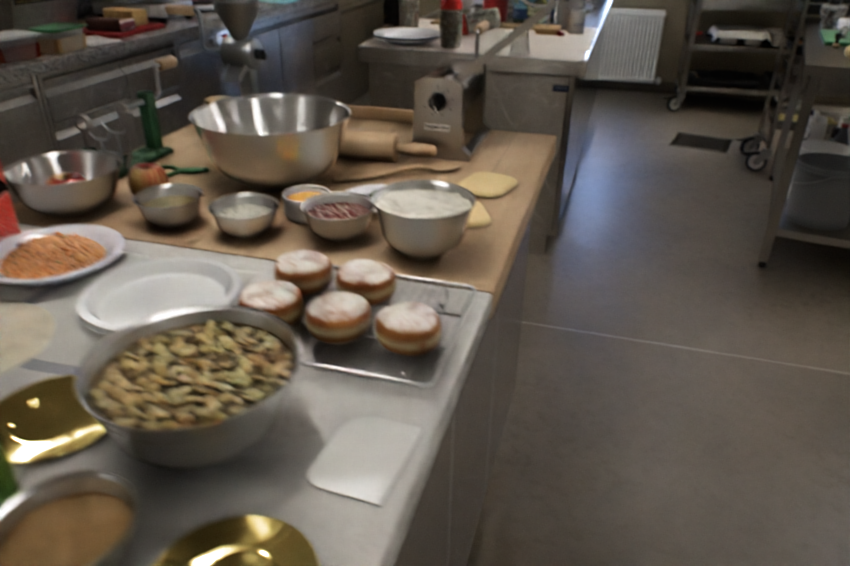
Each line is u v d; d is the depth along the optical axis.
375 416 0.781
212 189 1.408
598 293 2.892
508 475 1.945
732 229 3.507
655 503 1.862
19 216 1.269
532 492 1.889
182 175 1.479
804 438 2.106
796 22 4.041
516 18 3.533
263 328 0.787
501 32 3.325
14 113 2.482
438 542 1.096
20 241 1.111
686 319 2.715
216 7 1.767
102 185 1.241
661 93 6.181
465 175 1.507
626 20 5.923
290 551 0.610
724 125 5.256
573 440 2.079
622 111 5.596
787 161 2.893
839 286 2.979
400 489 0.683
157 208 1.174
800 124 2.815
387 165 1.559
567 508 1.841
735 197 3.908
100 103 2.881
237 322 0.798
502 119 2.946
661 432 2.118
